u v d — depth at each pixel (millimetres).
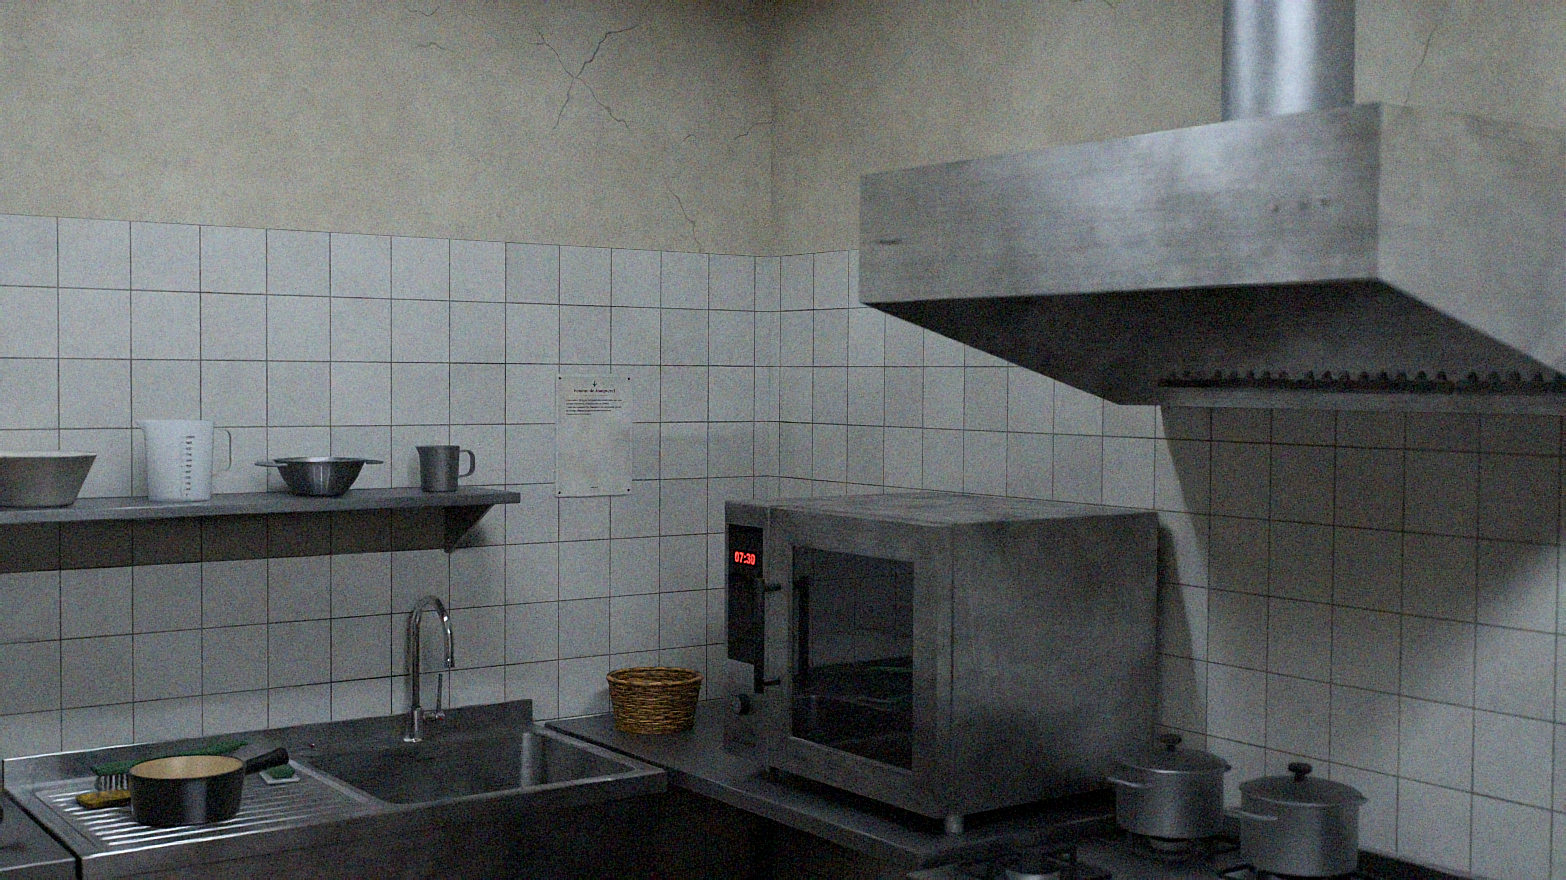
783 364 4746
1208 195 2521
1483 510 3059
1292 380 3331
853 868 4530
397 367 4166
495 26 4284
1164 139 2587
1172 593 3639
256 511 3695
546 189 4382
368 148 4105
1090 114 3806
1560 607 2946
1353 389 3206
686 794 4690
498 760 4243
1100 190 2693
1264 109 2930
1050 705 3463
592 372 4477
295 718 4050
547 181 4382
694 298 4650
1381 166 2288
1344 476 3291
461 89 4238
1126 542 3574
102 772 3656
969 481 4143
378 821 3483
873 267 3147
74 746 3765
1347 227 2331
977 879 3131
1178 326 3559
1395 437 3200
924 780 3320
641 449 4570
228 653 3953
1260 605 3455
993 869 3081
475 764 4207
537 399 4387
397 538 4181
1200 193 2533
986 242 2904
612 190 4492
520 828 3676
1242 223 2472
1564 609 2940
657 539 4608
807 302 4653
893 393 4368
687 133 4619
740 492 4758
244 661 3975
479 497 3996
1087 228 2717
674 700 4255
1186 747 3614
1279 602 3417
